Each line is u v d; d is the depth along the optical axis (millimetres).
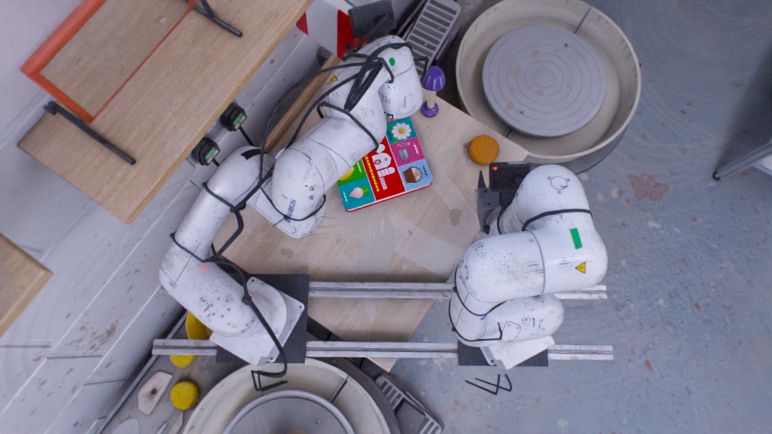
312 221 754
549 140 1478
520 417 1726
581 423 1720
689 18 2111
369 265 1116
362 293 1071
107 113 688
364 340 1076
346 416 1292
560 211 623
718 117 1998
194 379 1325
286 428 1226
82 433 1384
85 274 984
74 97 583
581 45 1492
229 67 705
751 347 1778
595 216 1901
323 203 751
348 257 1121
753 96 2020
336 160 698
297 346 1039
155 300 1313
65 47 517
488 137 1163
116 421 1301
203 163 1002
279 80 1225
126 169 668
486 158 1150
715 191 1922
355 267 1116
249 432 1224
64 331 1037
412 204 1151
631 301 1821
